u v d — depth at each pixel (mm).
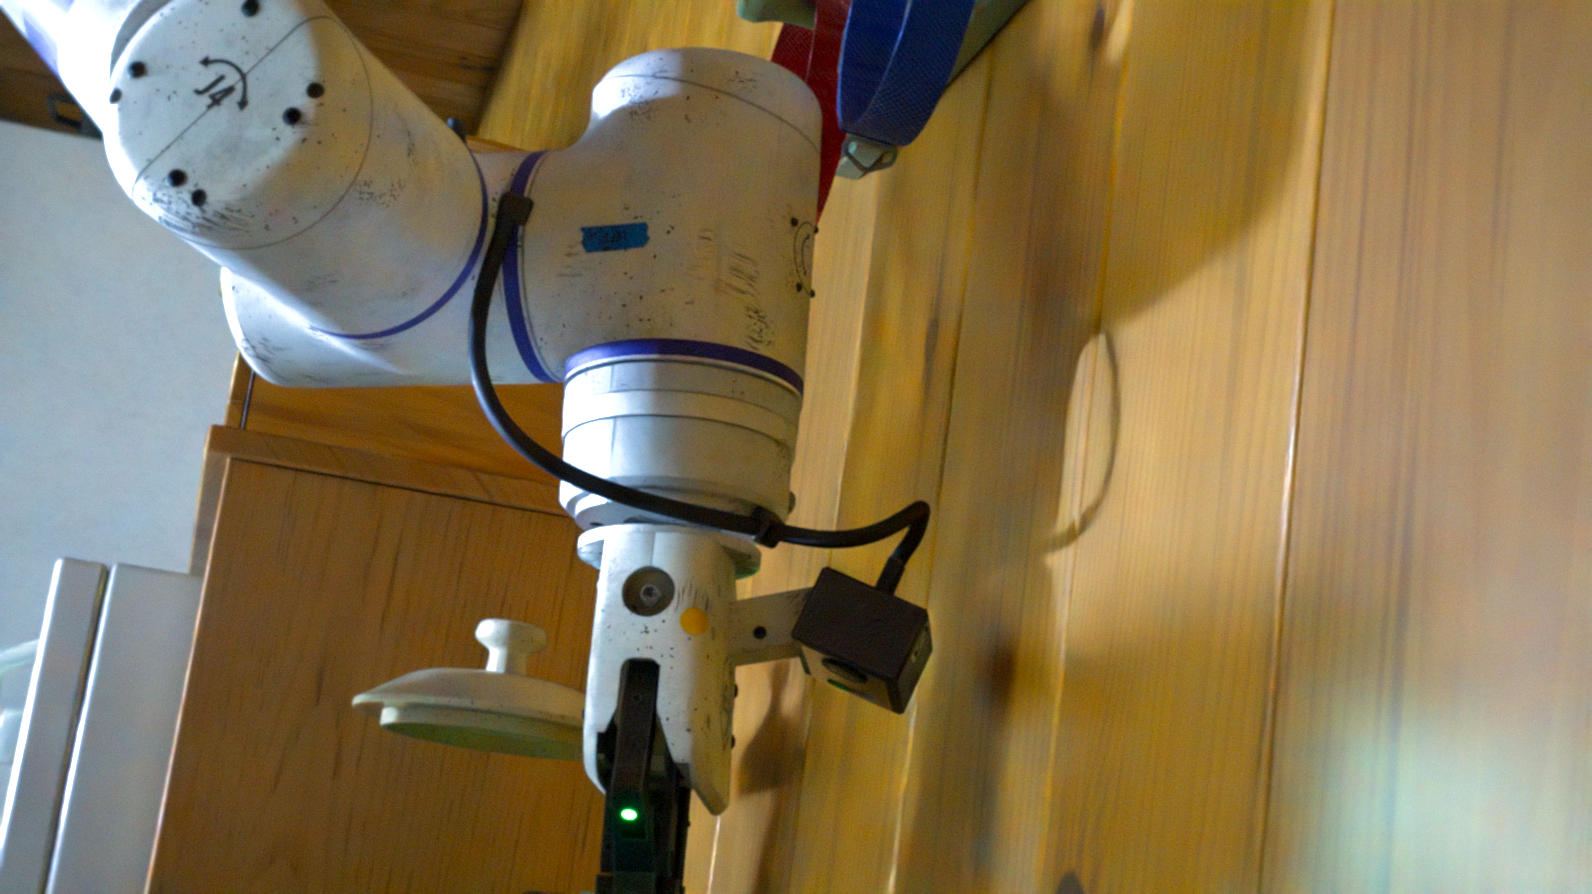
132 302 2413
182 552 2378
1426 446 669
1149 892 798
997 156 1124
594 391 1000
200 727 1516
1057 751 905
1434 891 622
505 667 1328
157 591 1553
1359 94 753
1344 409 723
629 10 2532
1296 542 738
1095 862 849
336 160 896
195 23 910
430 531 1575
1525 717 595
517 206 1024
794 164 1036
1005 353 1057
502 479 1586
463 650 1565
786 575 1381
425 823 1538
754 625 992
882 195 1324
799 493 1387
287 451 1555
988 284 1100
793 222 1028
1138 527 867
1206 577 800
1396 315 701
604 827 961
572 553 1595
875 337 1283
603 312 1008
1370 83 747
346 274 952
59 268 2401
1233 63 860
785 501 1013
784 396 1012
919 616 966
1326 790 690
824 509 1322
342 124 893
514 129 3586
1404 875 638
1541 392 615
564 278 1019
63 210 2413
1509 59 664
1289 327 772
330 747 1533
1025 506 993
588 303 1016
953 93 1220
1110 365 926
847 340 1342
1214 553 797
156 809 1527
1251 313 803
